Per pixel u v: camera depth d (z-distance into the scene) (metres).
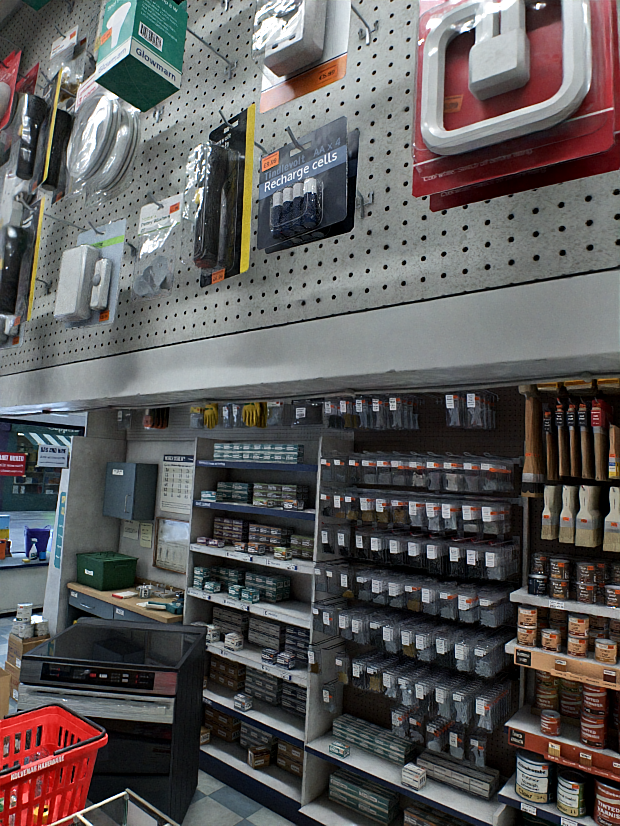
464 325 0.569
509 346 0.536
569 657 2.016
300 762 2.953
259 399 0.853
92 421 4.364
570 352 0.499
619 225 0.484
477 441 2.672
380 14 0.694
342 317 0.672
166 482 4.190
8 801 1.251
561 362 0.520
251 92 0.841
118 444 4.543
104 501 4.346
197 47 0.956
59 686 2.451
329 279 0.693
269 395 0.853
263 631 3.249
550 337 0.512
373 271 0.651
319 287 0.702
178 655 2.632
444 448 2.778
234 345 0.791
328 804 2.696
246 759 3.102
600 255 0.492
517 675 2.405
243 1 0.887
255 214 0.798
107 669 2.455
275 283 0.753
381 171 0.662
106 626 3.028
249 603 3.104
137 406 1.053
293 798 2.735
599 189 0.498
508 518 2.531
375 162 0.669
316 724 2.775
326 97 0.736
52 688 2.431
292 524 3.343
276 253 0.760
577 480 2.362
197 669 2.889
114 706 2.367
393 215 0.643
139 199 1.009
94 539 4.337
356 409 2.799
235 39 0.886
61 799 1.367
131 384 0.947
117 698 2.465
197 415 4.037
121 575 4.045
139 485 4.150
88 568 4.051
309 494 3.289
